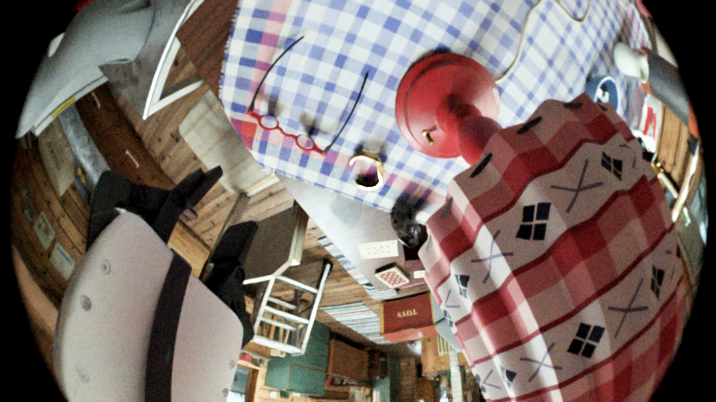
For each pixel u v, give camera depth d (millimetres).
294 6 193
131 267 52
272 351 2081
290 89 274
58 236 461
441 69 227
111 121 775
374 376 4048
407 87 257
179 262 79
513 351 52
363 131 317
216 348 81
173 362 53
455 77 229
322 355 2720
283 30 215
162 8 186
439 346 2361
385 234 469
